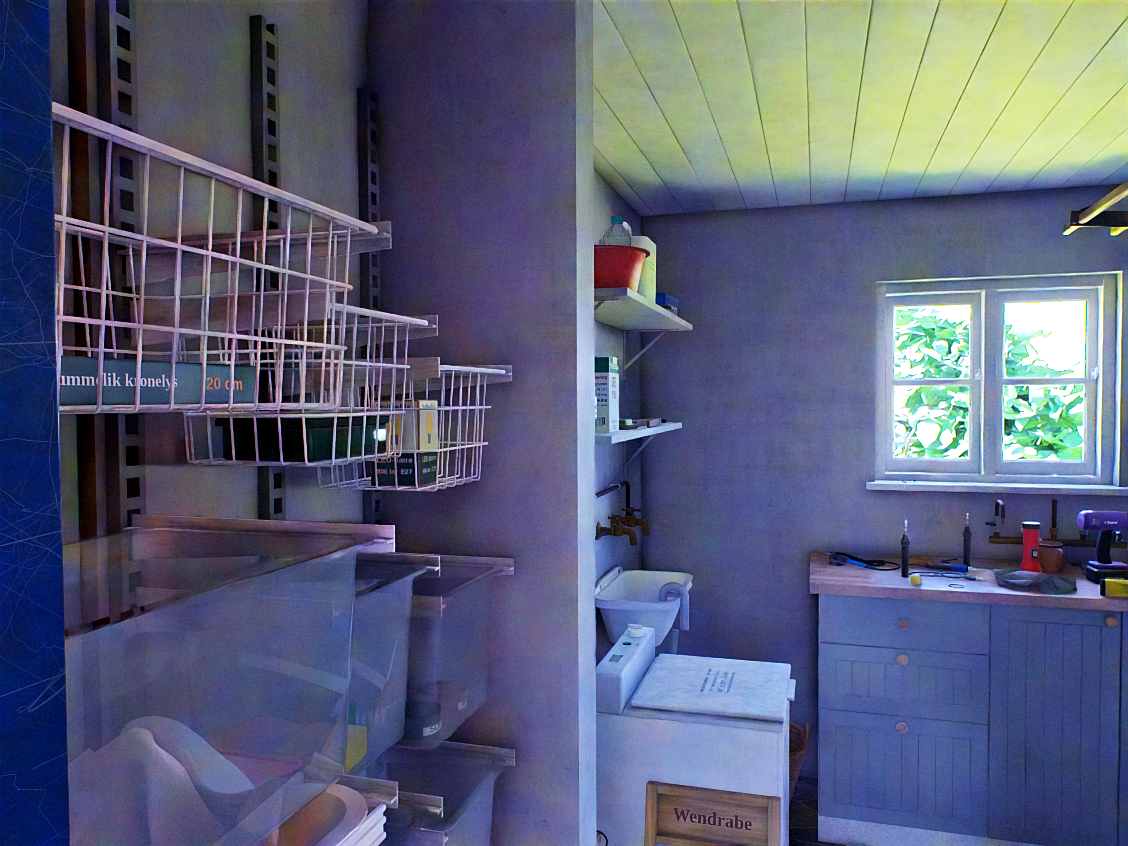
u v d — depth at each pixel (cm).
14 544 31.2
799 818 291.4
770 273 321.1
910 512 309.6
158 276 82.2
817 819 290.7
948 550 306.3
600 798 204.7
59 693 33.1
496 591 128.2
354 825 70.5
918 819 262.1
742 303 324.4
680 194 299.0
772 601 324.8
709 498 330.4
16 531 31.2
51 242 32.6
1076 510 294.2
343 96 124.6
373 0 130.9
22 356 31.5
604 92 198.8
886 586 260.2
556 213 123.6
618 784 203.3
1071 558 295.1
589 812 131.2
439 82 128.2
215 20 98.1
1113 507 290.9
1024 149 246.5
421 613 101.8
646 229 334.1
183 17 93.2
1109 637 245.5
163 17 90.3
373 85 131.4
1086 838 248.9
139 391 50.6
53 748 32.8
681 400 332.4
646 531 285.9
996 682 254.5
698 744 197.4
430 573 100.8
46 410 32.4
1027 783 253.0
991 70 186.5
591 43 130.5
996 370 305.4
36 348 32.0
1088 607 244.2
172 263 81.7
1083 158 256.1
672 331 332.5
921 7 156.2
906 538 272.1
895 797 263.8
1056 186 290.2
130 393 54.3
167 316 82.5
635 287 214.9
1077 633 247.9
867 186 288.9
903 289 313.4
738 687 212.8
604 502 279.1
